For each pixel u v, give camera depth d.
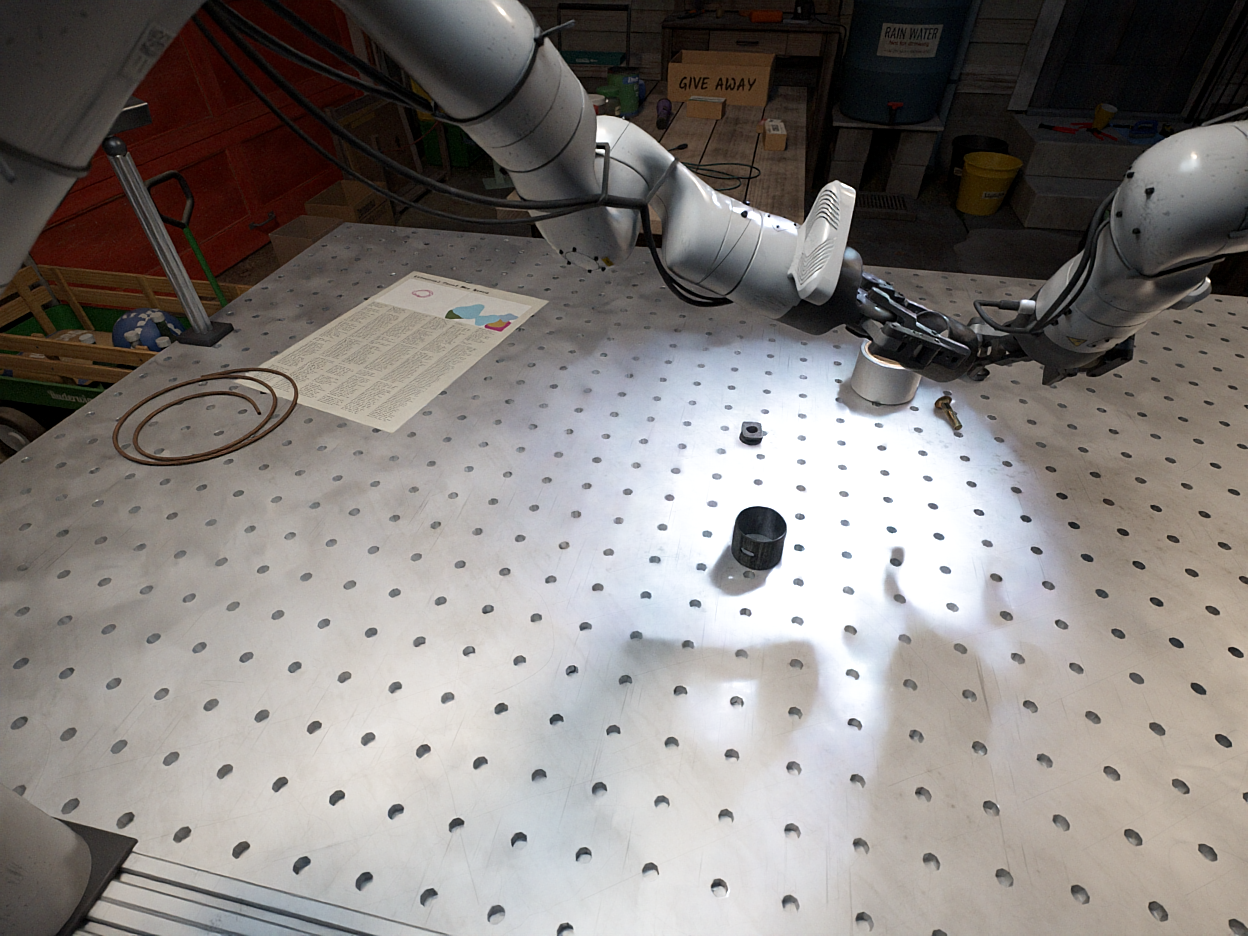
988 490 0.788
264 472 0.816
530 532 0.739
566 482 0.801
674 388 0.952
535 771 0.540
